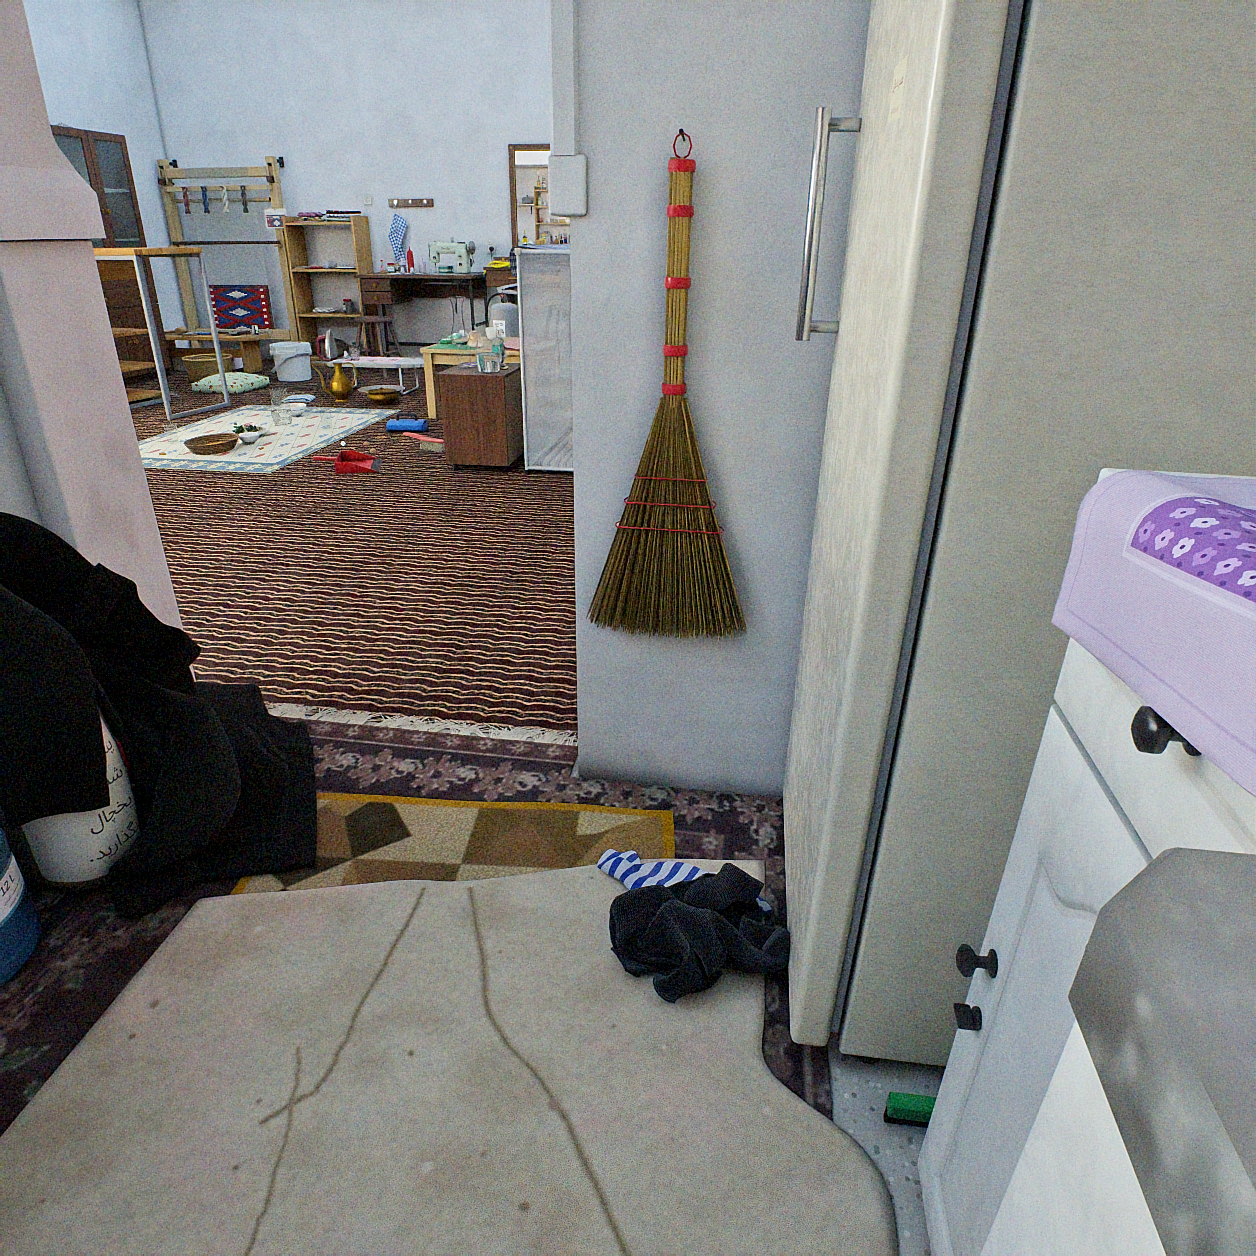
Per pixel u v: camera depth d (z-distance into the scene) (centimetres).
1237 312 64.4
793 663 153.3
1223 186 60.9
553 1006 119.4
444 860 147.9
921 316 68.4
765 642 152.4
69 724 122.8
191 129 669.4
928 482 74.5
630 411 137.7
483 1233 91.3
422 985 122.6
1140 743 45.8
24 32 132.7
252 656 220.1
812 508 140.1
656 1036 115.0
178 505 342.3
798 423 134.3
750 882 127.8
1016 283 66.2
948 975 99.3
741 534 144.0
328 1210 93.2
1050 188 62.9
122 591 138.7
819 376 130.6
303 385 618.3
